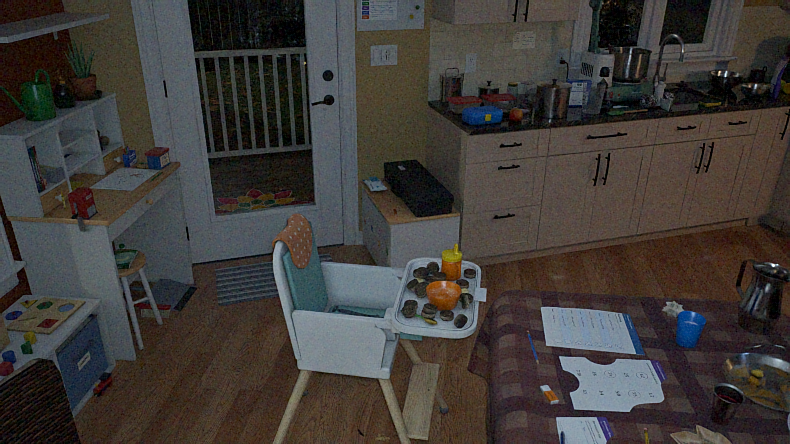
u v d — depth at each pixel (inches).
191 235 144.32
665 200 152.98
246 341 120.41
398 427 82.02
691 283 141.70
